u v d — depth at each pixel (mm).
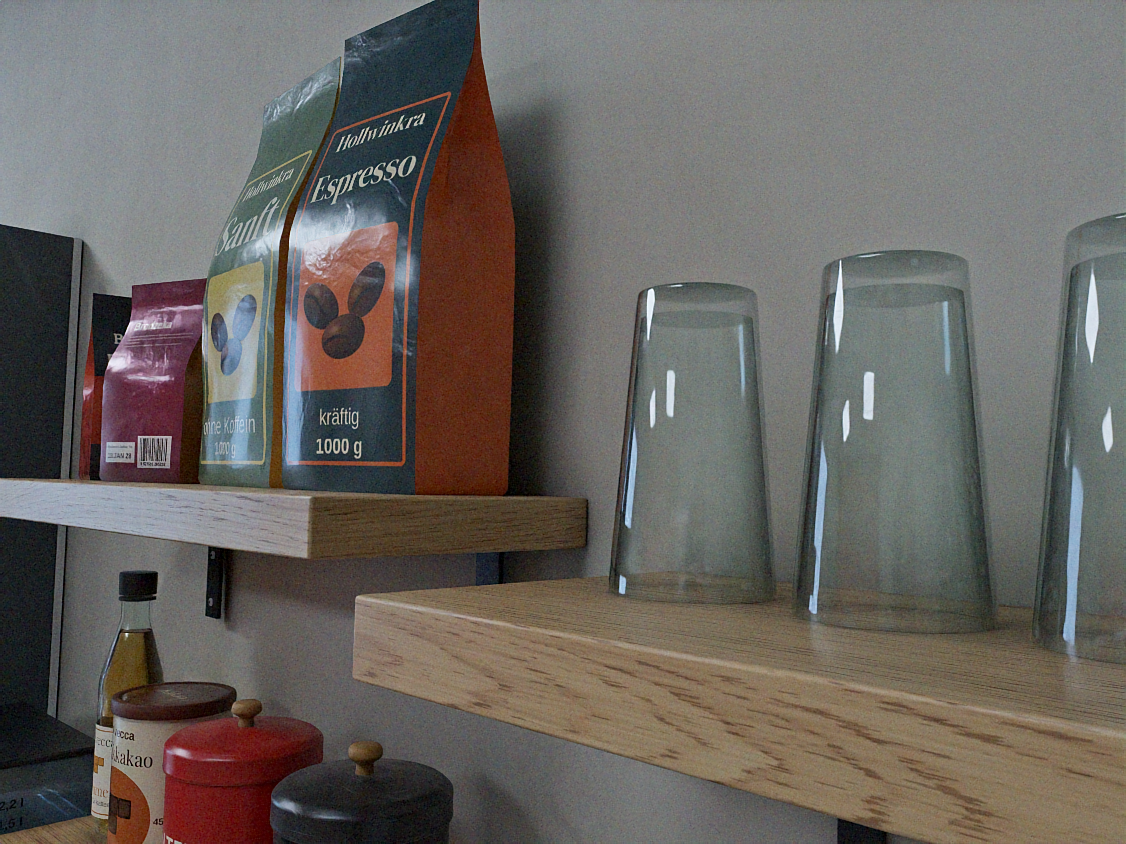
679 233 583
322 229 628
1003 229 450
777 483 525
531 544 584
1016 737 223
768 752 268
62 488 716
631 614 372
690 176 579
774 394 530
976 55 463
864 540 488
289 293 649
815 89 523
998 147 453
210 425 749
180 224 1073
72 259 1266
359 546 497
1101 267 420
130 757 766
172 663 1022
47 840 864
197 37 1071
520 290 678
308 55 901
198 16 1072
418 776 604
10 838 867
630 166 613
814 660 283
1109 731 211
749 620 364
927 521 466
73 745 973
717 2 573
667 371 583
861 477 491
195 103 1064
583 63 648
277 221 696
